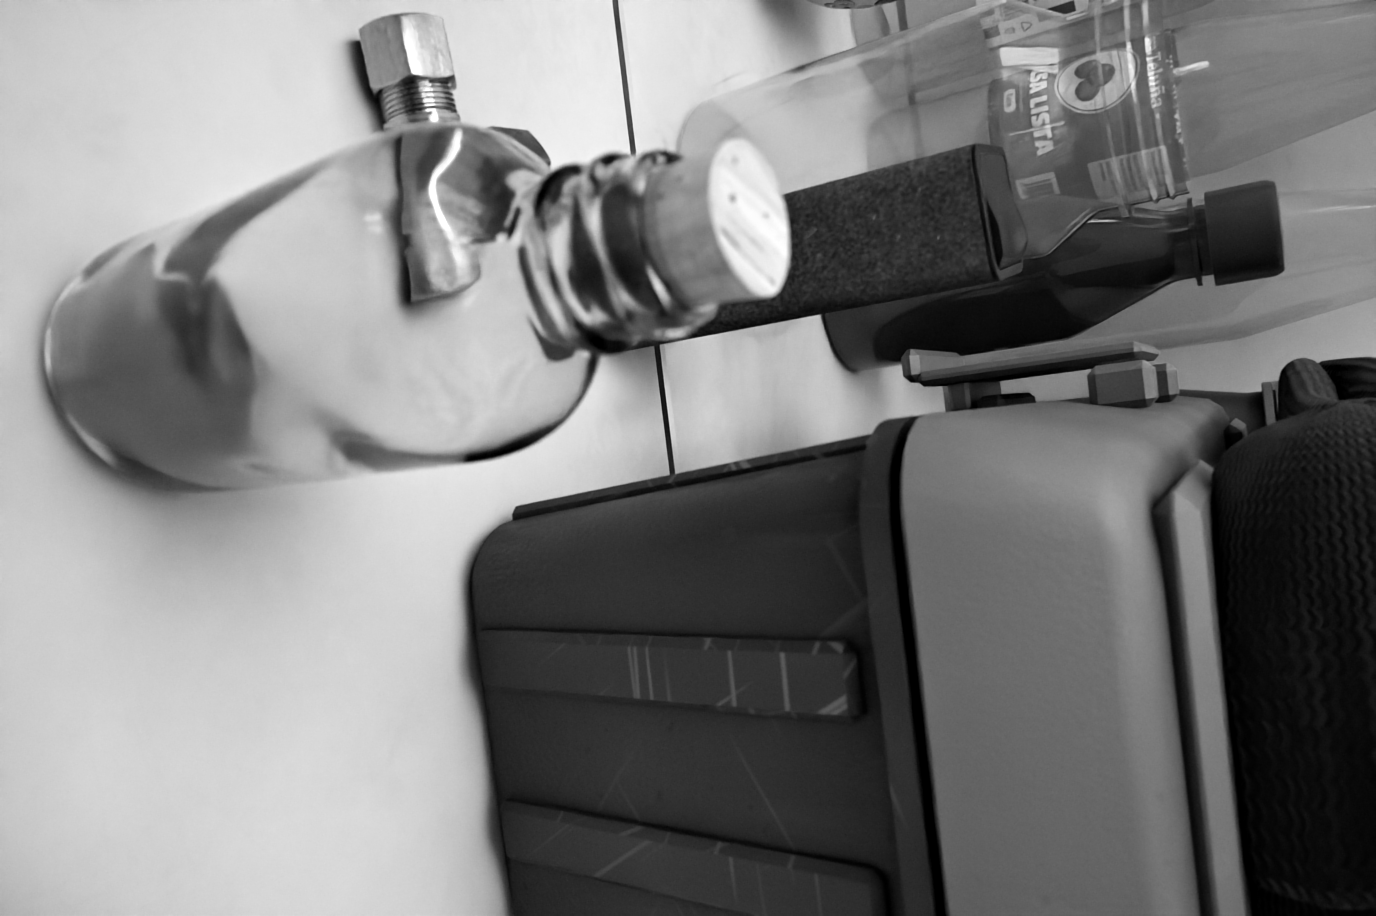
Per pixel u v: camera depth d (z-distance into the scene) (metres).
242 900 0.145
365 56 0.175
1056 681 0.122
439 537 0.186
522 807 0.180
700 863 0.154
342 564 0.166
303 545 0.160
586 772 0.171
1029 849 0.124
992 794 0.125
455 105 0.182
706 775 0.155
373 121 0.182
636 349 0.250
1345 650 0.119
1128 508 0.121
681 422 0.265
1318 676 0.120
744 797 0.150
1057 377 0.452
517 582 0.178
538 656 0.172
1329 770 0.119
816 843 0.143
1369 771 0.116
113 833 0.130
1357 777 0.117
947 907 0.128
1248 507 0.132
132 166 0.141
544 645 0.171
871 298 0.199
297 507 0.160
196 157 0.150
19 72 0.129
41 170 0.130
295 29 0.168
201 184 0.150
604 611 0.165
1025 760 0.123
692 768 0.156
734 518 0.149
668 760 0.159
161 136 0.145
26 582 0.124
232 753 0.146
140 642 0.136
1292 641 0.122
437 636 0.183
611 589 0.164
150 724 0.136
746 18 0.326
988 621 0.124
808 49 0.371
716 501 0.153
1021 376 0.262
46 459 0.127
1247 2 0.400
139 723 0.134
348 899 0.160
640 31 0.267
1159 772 0.120
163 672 0.138
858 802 0.138
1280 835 0.124
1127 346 0.223
